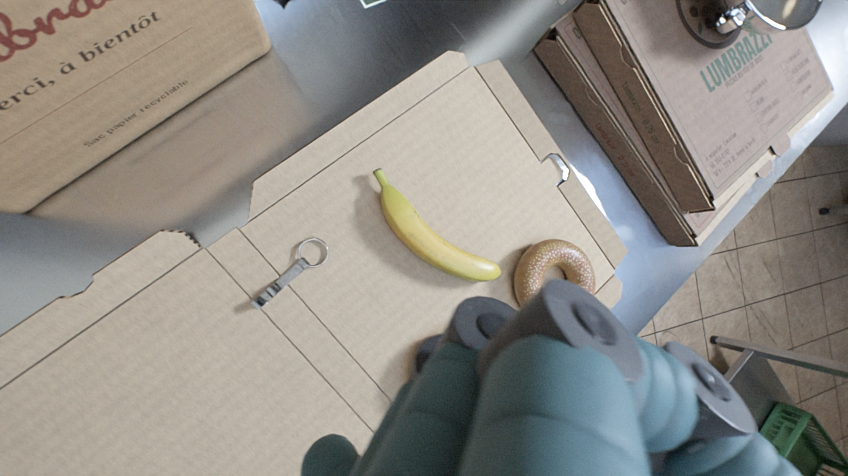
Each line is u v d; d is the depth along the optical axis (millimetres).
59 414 285
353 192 353
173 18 238
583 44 390
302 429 335
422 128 375
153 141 310
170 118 314
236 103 329
